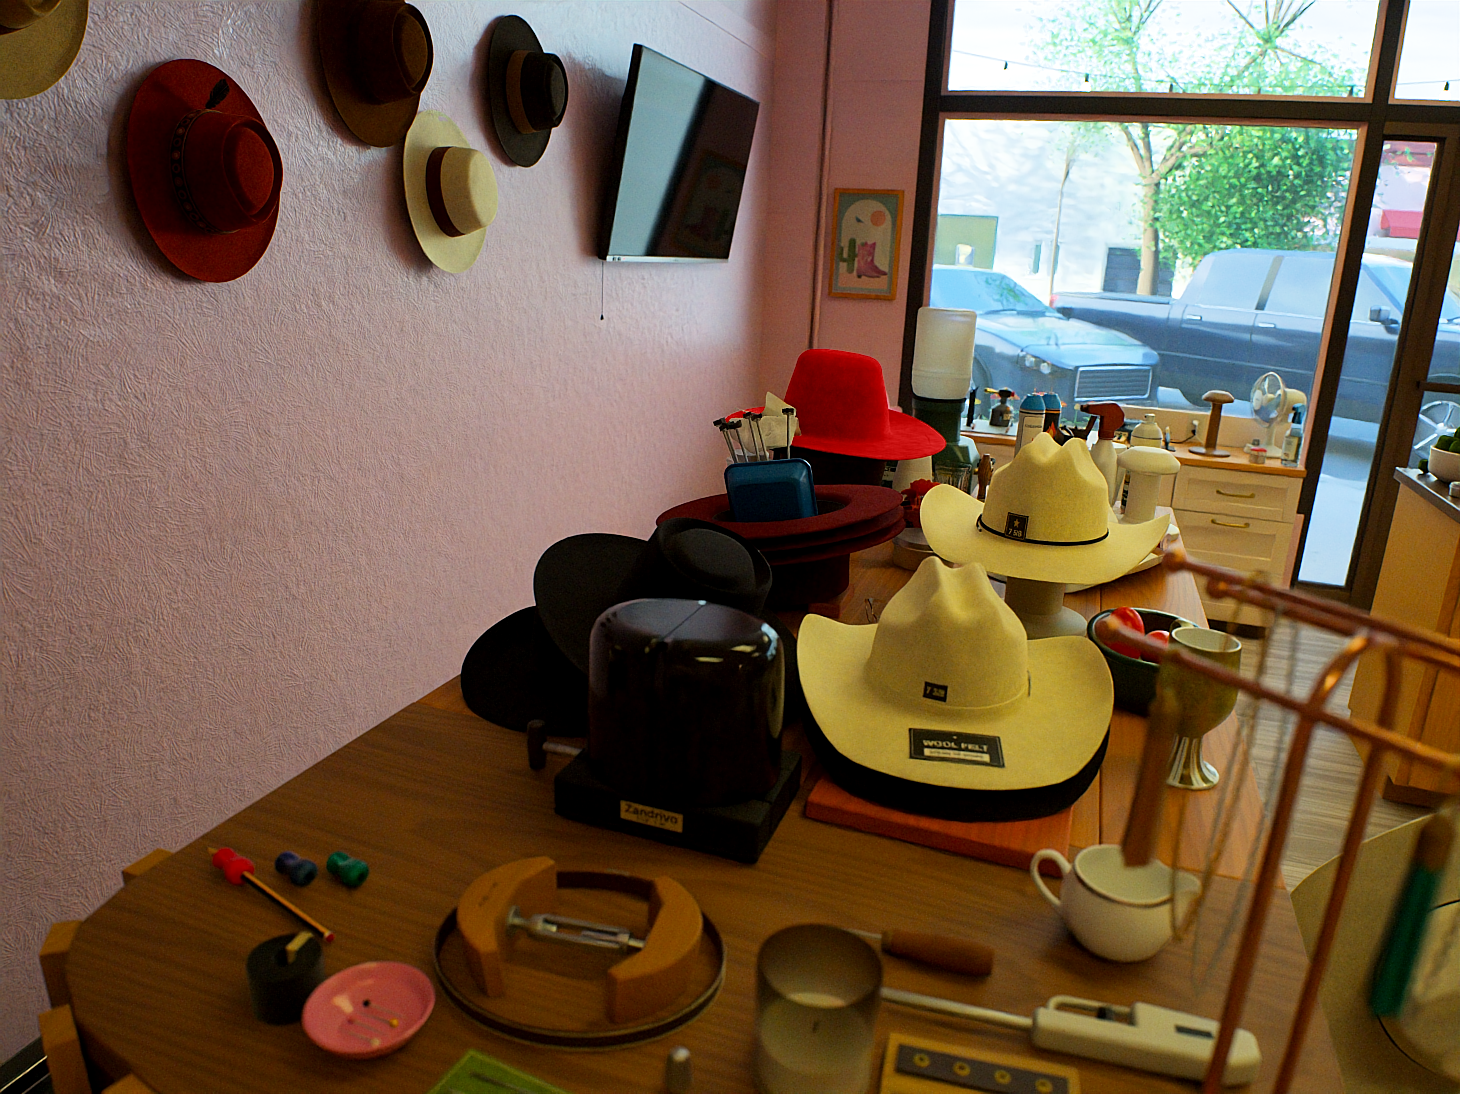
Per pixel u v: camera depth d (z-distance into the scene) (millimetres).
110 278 1576
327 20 1912
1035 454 1330
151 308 1659
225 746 1952
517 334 2771
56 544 1551
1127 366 8425
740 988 708
